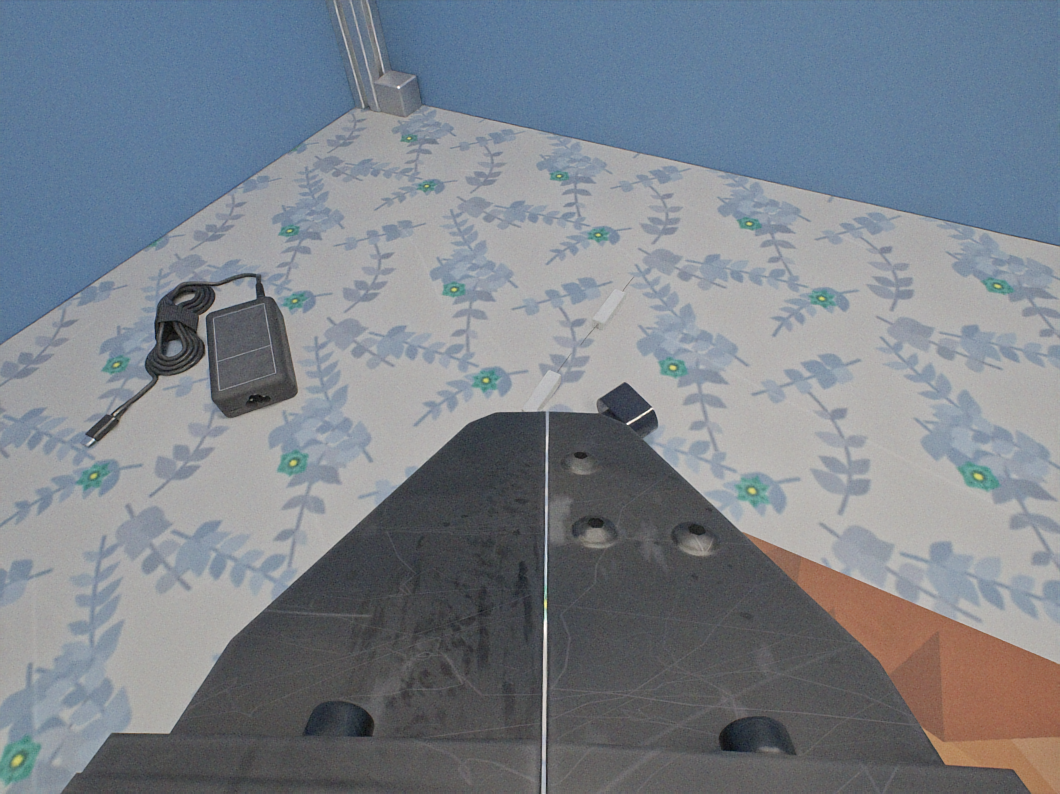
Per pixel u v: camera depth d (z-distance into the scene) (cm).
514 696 5.2
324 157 62.3
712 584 6.5
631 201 53.6
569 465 8.8
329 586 6.6
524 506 8.0
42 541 34.9
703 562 6.9
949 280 44.4
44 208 45.4
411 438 38.1
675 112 54.0
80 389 42.7
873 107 45.6
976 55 40.2
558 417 10.6
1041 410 36.5
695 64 50.0
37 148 43.6
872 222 49.5
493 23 56.7
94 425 39.6
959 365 39.1
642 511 7.8
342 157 62.0
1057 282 43.6
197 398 41.4
